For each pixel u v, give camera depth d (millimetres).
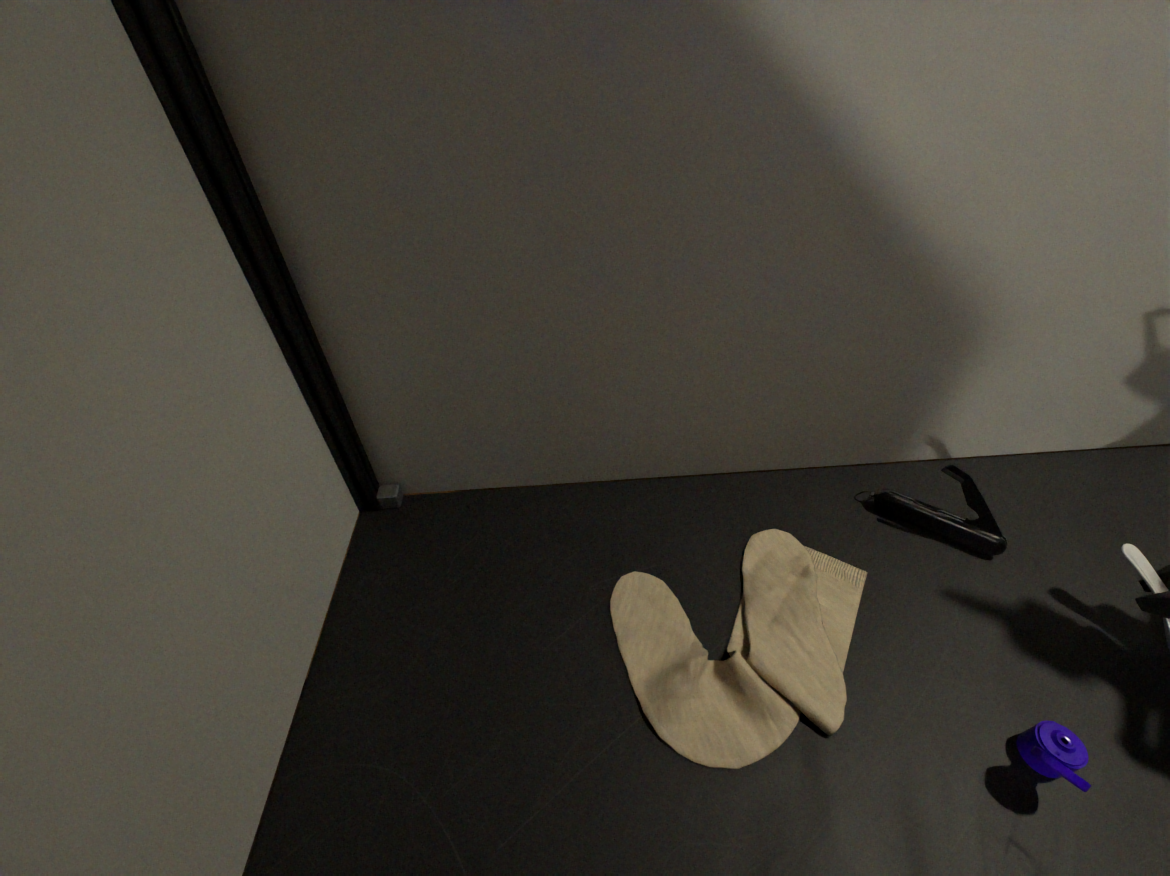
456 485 511
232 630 299
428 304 377
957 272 395
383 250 348
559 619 411
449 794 323
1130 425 533
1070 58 305
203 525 280
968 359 455
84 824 203
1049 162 345
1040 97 317
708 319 405
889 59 297
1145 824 309
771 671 365
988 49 298
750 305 400
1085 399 501
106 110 234
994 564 447
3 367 183
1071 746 318
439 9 266
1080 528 475
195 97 267
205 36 266
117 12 244
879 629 403
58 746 194
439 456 482
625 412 464
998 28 292
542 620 411
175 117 272
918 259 385
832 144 326
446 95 292
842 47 292
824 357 440
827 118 316
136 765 228
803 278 388
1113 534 470
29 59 200
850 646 393
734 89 301
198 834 263
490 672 380
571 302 386
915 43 293
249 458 326
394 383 422
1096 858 297
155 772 238
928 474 528
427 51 278
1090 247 390
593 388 443
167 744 246
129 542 232
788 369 446
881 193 349
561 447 487
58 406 203
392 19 268
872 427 504
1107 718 353
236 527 308
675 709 350
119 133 240
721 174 333
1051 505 496
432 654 391
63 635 199
